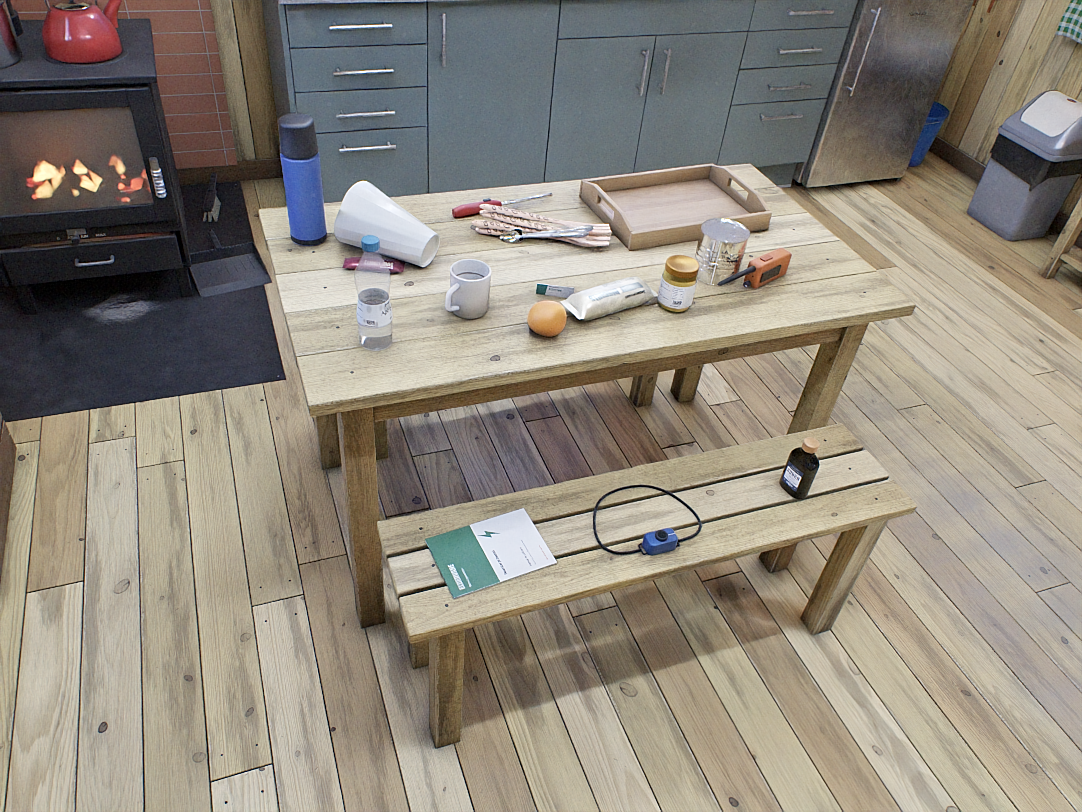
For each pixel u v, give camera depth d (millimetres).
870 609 2150
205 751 1741
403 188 3209
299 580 2073
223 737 1765
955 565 2284
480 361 1568
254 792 1688
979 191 3795
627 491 1765
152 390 2541
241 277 3019
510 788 1733
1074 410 2841
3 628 1915
